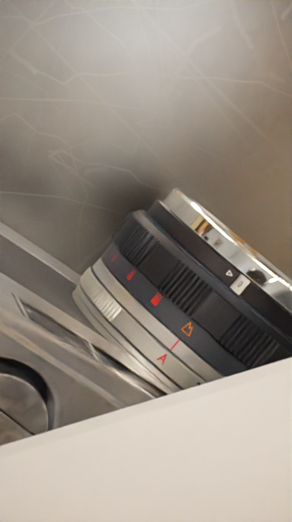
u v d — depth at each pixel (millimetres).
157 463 127
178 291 188
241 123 231
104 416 143
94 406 170
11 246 209
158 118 226
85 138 223
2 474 136
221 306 185
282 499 114
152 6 219
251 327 185
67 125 222
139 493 123
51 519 123
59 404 168
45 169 223
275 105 232
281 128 234
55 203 226
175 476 124
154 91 224
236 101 229
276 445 123
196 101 227
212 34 224
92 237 230
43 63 217
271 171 236
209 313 186
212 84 227
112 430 137
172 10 220
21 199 224
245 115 231
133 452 131
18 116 218
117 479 127
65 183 225
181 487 121
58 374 167
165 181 230
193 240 191
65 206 226
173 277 189
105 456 132
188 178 232
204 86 226
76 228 229
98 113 222
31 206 225
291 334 188
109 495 124
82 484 128
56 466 133
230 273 187
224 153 232
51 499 127
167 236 194
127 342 190
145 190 230
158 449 130
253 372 141
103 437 136
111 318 192
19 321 164
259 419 129
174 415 136
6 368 165
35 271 203
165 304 189
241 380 139
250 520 112
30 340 165
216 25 223
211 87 227
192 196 233
